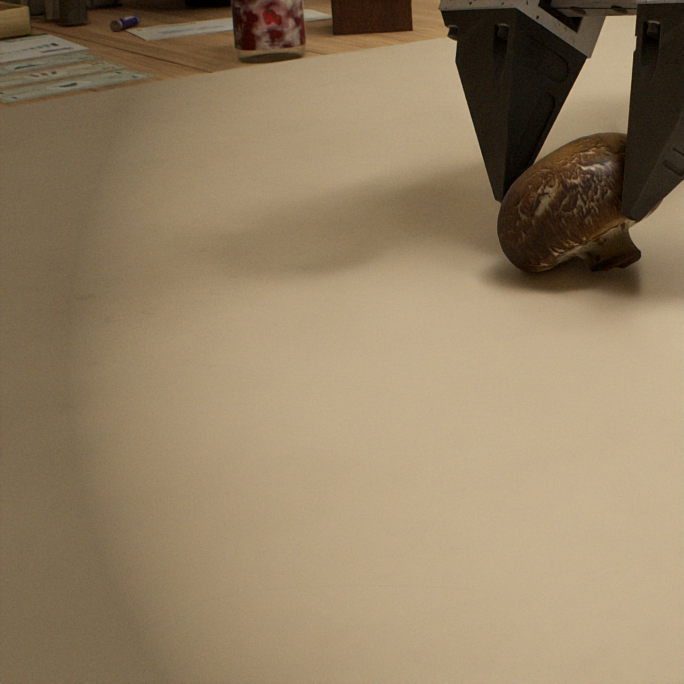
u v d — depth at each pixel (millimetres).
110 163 641
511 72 479
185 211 559
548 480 333
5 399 379
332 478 334
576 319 436
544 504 322
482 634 271
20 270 490
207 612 278
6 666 258
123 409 373
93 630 270
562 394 381
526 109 487
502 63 486
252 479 334
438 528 311
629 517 316
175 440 354
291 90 800
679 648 266
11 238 528
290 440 354
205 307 450
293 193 582
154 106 767
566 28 494
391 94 781
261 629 272
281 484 331
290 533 309
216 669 259
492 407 373
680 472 337
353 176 607
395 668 260
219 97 786
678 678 257
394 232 526
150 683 254
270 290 465
